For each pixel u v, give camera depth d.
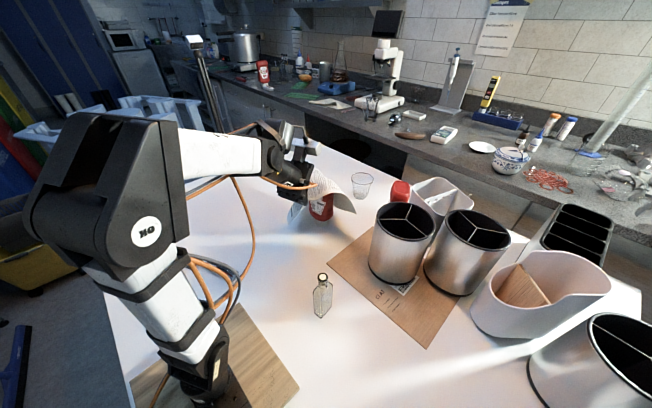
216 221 0.784
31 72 3.323
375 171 1.020
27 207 0.188
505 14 1.053
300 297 0.574
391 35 1.100
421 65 1.407
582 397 0.352
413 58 1.423
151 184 0.196
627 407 0.310
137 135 0.185
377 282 0.601
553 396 0.393
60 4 3.217
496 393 0.428
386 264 0.553
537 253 0.445
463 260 0.495
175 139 0.209
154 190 0.200
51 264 1.388
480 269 0.496
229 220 0.788
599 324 0.387
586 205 0.674
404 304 0.555
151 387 0.424
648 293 0.650
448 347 0.487
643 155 0.852
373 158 2.007
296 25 2.006
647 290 0.649
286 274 0.625
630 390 0.299
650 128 0.899
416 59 1.413
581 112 1.012
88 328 1.292
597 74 0.937
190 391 0.365
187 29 4.545
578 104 1.009
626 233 0.611
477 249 0.466
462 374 0.451
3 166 1.629
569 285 0.459
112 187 0.177
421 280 0.604
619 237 0.645
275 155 0.417
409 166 1.049
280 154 0.436
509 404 0.416
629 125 0.922
